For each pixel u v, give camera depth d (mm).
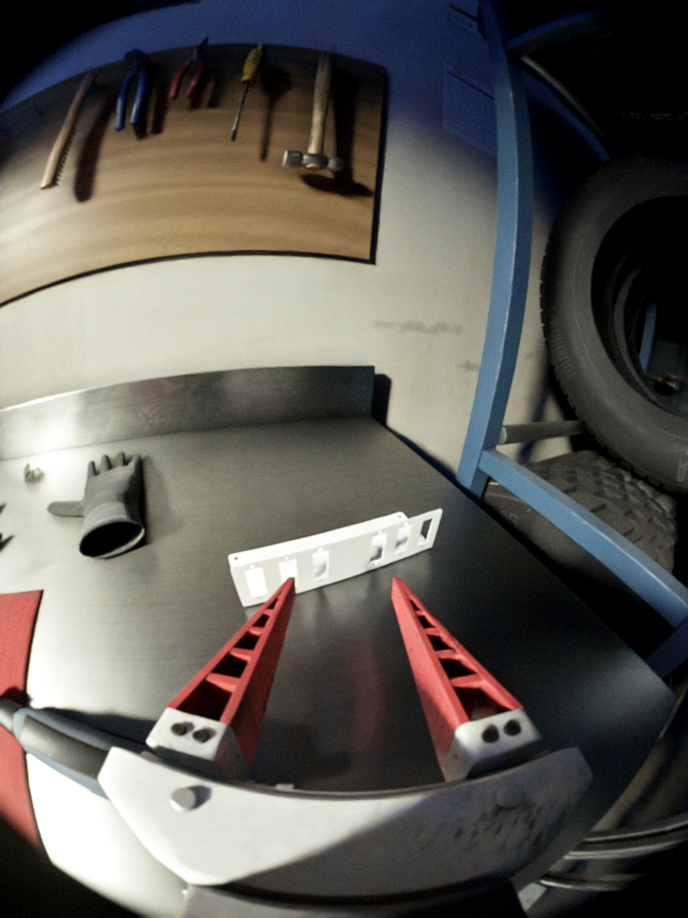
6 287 169
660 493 361
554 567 335
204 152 238
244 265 378
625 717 79
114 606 143
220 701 59
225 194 296
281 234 365
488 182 426
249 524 254
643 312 931
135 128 150
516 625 169
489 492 465
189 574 190
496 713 54
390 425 629
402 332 540
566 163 430
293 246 383
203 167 254
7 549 135
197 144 224
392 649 156
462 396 672
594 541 240
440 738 55
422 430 671
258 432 450
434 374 613
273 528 253
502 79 130
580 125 343
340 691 129
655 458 329
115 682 95
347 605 187
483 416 389
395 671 142
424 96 273
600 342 420
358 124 288
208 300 382
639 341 1012
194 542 222
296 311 449
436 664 74
